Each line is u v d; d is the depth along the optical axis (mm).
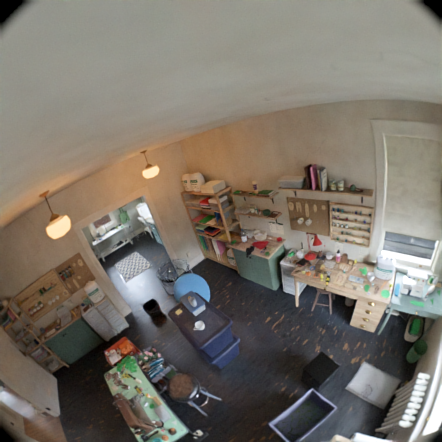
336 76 497
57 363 2235
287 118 2133
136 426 913
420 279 1341
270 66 376
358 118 1521
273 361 2148
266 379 1937
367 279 1966
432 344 992
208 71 343
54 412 1220
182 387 1470
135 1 73
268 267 3047
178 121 1018
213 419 1557
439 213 1188
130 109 435
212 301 3500
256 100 956
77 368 2341
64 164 699
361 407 1102
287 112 2087
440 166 1013
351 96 1113
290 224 2931
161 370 1676
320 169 2179
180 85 390
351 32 158
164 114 684
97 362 2510
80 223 2829
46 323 2373
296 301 2804
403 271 1777
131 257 5970
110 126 514
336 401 1333
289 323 2624
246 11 131
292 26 171
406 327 1648
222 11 127
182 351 2627
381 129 1378
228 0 106
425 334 1197
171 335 2960
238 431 1356
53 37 61
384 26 100
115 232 6416
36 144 277
